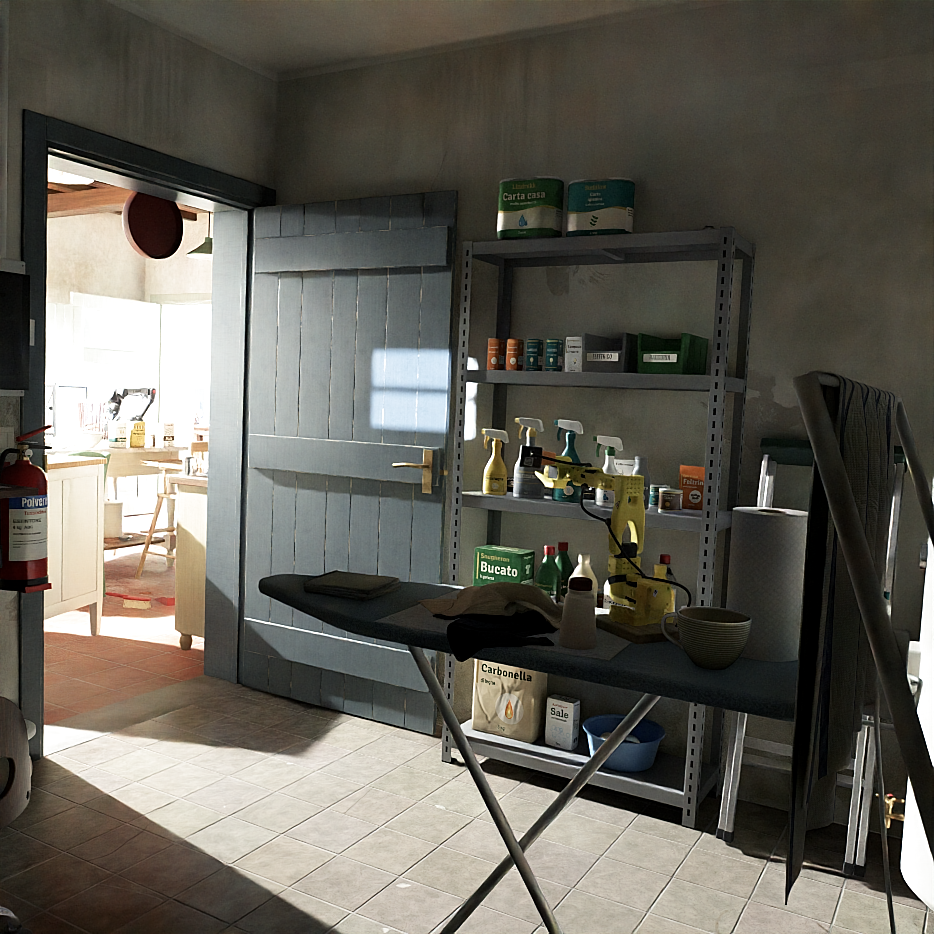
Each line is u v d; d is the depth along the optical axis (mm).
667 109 2989
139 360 8829
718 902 2341
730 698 1261
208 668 4017
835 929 2237
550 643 1455
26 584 2786
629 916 2260
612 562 1624
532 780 3058
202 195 3549
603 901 2324
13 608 2931
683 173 2973
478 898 1726
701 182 2945
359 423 3512
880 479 812
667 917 2262
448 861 2494
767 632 1419
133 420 6581
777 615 1415
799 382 516
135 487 8909
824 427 511
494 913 2248
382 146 3551
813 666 633
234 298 3841
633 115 3047
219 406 3912
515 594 1637
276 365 3707
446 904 2279
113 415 6319
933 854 493
